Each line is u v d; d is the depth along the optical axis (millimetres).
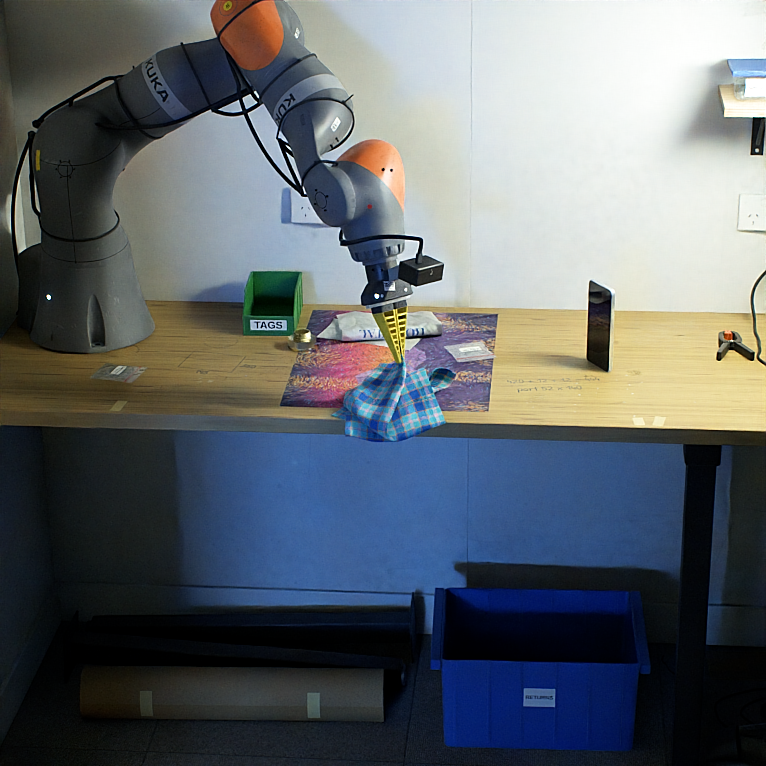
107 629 4152
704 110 3719
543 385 3538
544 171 3793
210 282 3947
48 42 3785
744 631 4129
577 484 4046
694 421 3382
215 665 4016
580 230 3833
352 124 3465
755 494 4018
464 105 3757
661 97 3717
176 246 3924
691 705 3626
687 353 3672
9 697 3874
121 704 3855
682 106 3720
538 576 4137
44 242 3690
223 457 4097
